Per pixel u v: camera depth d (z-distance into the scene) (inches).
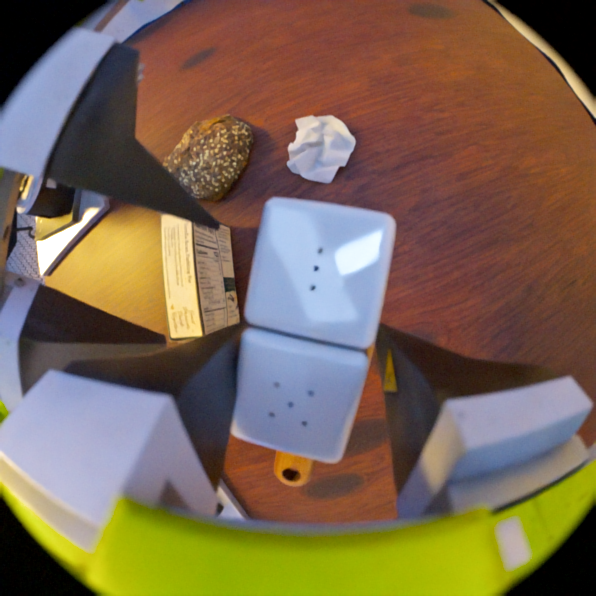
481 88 9.50
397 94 10.32
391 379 2.98
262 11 11.05
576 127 8.26
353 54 10.48
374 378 11.03
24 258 53.98
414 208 10.54
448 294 10.47
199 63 11.76
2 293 2.18
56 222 12.22
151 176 2.46
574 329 9.30
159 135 12.18
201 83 11.75
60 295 3.16
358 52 10.43
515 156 9.53
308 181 11.14
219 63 11.57
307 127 10.88
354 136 10.76
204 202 11.84
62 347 2.58
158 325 12.40
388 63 10.24
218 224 3.52
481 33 8.86
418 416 2.08
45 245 13.20
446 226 10.36
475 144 9.89
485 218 10.05
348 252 3.06
